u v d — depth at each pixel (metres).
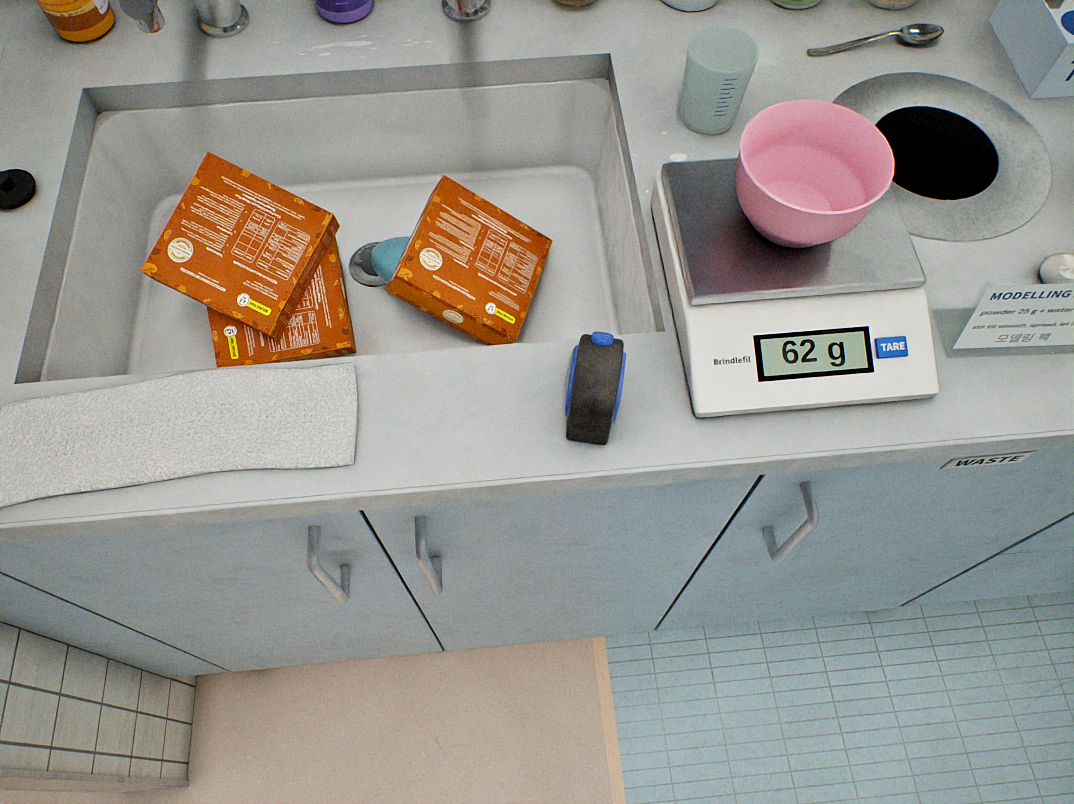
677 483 0.676
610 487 0.611
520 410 0.611
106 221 0.784
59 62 0.787
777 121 0.599
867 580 1.097
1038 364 0.628
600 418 0.559
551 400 0.615
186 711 1.327
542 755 1.324
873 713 1.352
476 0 0.630
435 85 0.807
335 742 1.333
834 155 0.614
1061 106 0.757
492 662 1.391
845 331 0.603
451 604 0.994
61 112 0.756
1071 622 1.421
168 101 0.794
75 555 0.697
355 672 1.384
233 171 0.734
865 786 1.301
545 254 0.814
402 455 0.594
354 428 0.598
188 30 0.808
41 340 0.665
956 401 0.614
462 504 0.673
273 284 0.728
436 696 1.366
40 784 0.989
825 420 0.606
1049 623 1.420
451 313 0.761
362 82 0.795
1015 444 0.610
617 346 0.561
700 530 0.807
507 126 0.856
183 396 0.611
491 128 0.856
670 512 0.745
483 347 0.637
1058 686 1.371
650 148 0.733
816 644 1.404
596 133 0.855
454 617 1.062
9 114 0.755
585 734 1.338
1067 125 0.745
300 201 0.736
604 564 0.891
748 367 0.598
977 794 1.296
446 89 0.812
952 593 1.242
